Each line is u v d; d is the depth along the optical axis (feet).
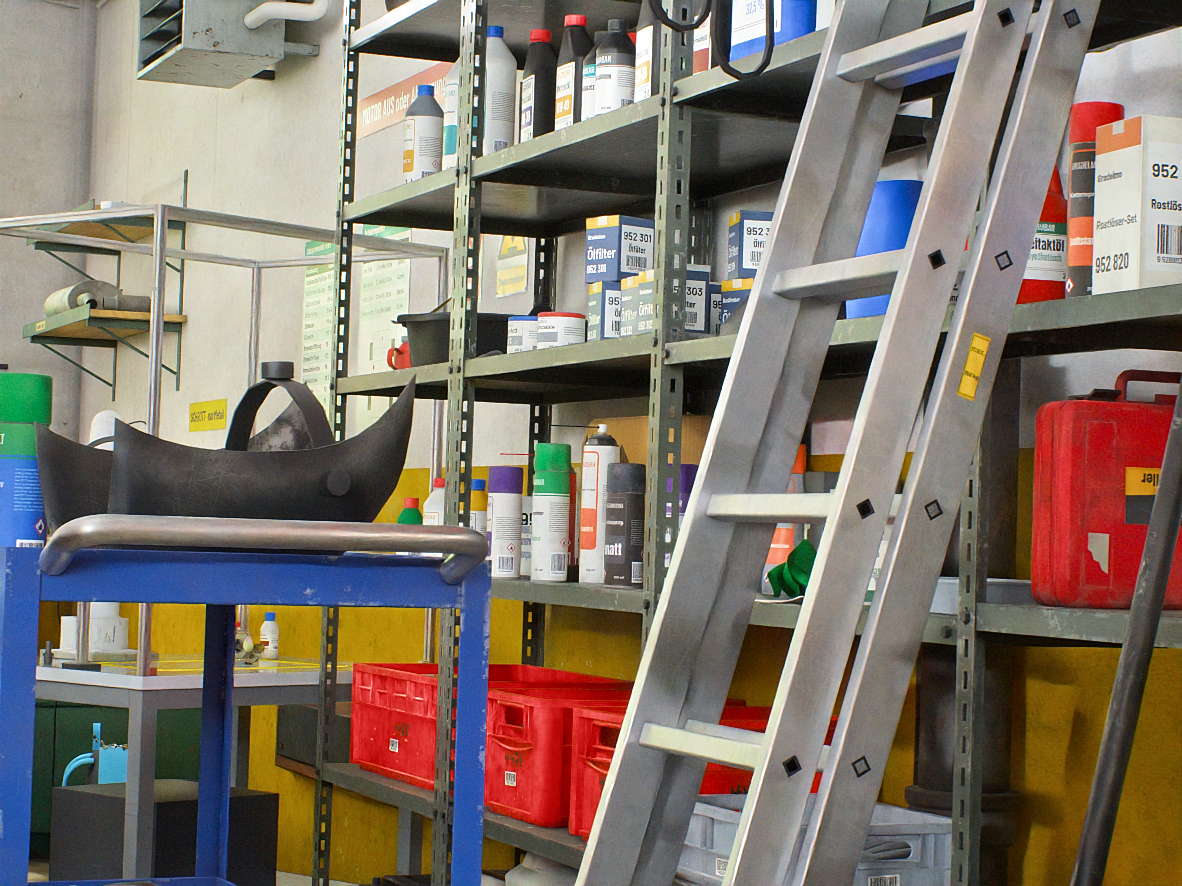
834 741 8.626
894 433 8.786
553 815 14.219
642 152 14.790
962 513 9.937
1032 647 12.549
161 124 30.532
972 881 9.927
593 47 14.355
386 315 22.192
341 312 23.421
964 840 9.815
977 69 8.948
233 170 27.293
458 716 7.639
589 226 14.034
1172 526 8.269
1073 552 9.529
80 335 31.650
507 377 15.528
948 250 8.886
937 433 8.754
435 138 17.311
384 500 7.920
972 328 8.818
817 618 8.654
